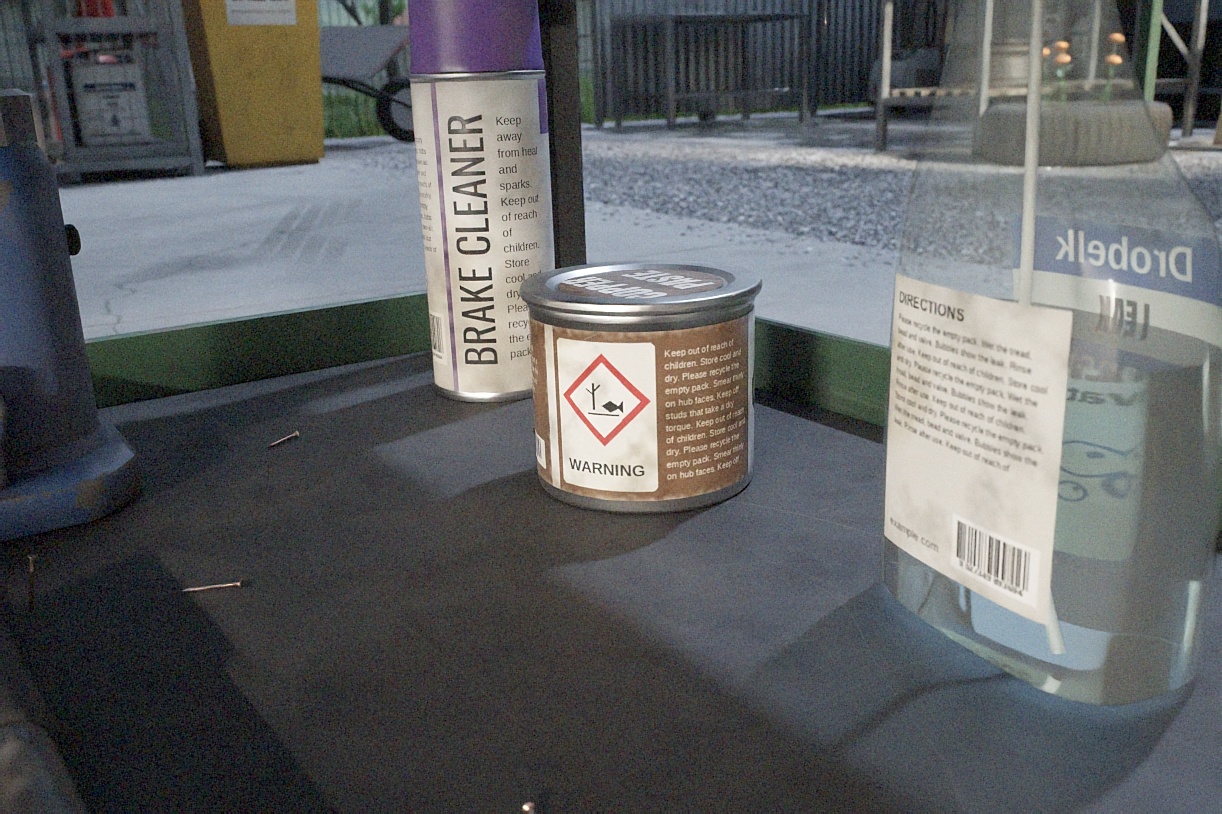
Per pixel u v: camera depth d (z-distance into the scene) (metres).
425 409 0.544
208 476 0.461
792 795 0.246
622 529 0.393
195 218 2.783
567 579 0.356
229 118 4.292
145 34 4.355
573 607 0.337
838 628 0.319
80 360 0.440
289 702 0.290
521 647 0.314
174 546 0.392
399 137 5.765
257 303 1.670
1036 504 0.267
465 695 0.291
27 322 0.415
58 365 0.428
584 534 0.390
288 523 0.409
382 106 5.682
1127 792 0.243
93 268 2.053
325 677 0.302
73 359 0.435
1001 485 0.275
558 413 0.407
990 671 0.294
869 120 6.506
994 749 0.260
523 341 0.548
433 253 0.542
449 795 0.250
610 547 0.378
